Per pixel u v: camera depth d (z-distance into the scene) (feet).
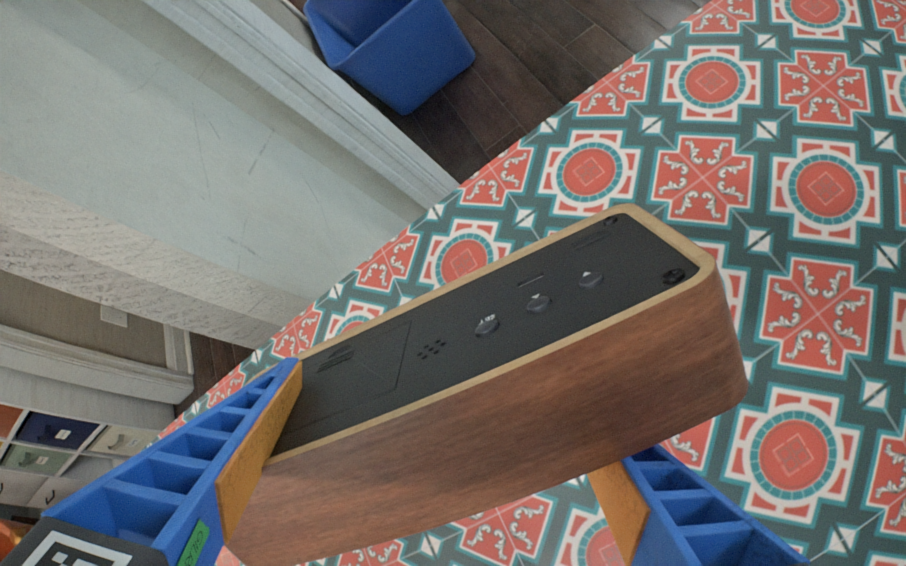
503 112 4.687
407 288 1.166
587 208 0.996
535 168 1.091
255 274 1.825
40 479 5.334
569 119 1.086
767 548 0.247
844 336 0.674
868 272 0.678
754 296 0.776
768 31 0.891
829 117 0.779
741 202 0.834
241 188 2.106
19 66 1.225
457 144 4.852
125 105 1.676
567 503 0.828
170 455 0.286
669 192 0.914
